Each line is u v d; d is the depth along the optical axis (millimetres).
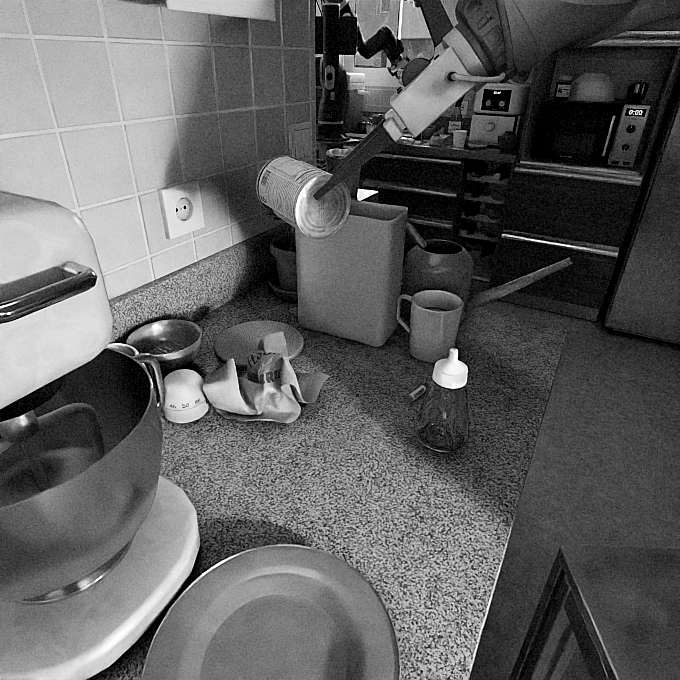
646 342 2562
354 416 659
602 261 2549
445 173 2741
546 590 577
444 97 474
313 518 513
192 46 749
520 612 1296
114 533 360
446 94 473
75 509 318
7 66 539
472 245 3100
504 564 1419
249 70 871
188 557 436
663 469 1762
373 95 3334
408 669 387
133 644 390
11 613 385
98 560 362
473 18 452
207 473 565
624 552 537
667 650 448
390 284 770
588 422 1985
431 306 806
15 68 546
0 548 300
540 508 1599
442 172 2747
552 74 2745
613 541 1493
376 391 710
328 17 2313
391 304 804
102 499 332
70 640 368
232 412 643
